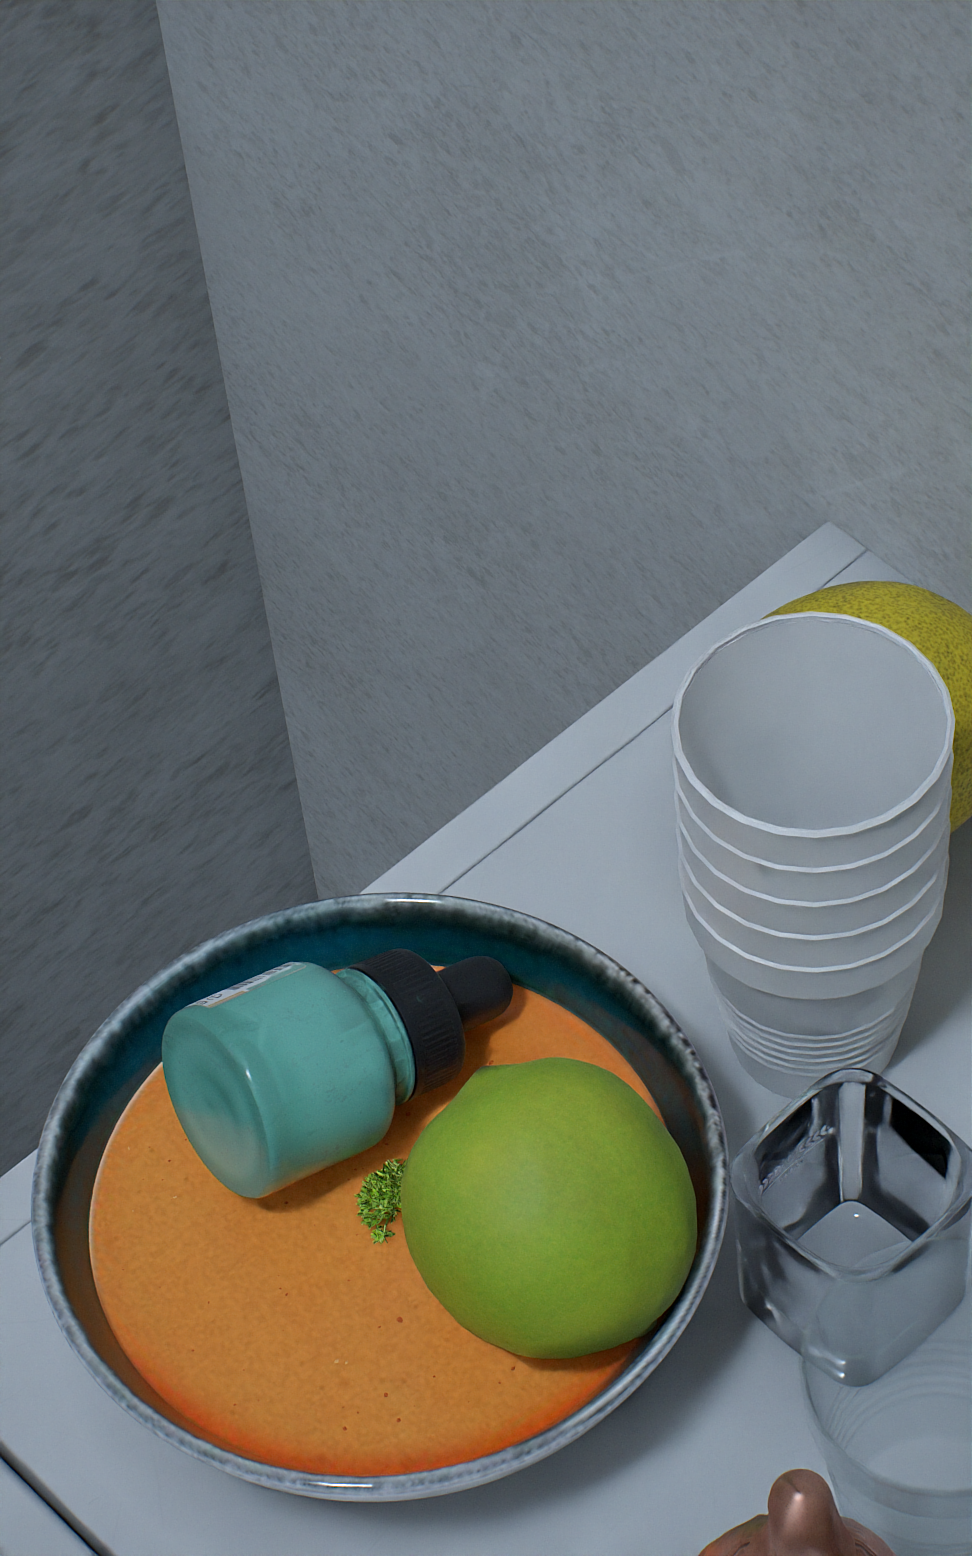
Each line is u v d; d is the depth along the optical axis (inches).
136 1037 40.00
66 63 50.76
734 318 44.98
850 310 42.96
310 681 61.84
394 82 47.70
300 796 65.34
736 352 45.42
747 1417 39.36
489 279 48.97
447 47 46.17
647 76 43.18
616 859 43.49
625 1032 39.85
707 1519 38.73
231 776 63.53
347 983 39.02
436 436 52.91
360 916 40.56
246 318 55.26
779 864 37.33
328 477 56.47
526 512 52.23
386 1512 38.99
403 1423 37.73
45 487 55.68
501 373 50.30
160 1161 39.64
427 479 53.96
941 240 40.76
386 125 48.54
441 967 40.77
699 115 42.86
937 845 38.10
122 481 56.88
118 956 64.27
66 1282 38.22
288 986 38.42
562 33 43.99
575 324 47.98
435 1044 38.90
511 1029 40.31
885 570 45.64
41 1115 65.45
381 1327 38.37
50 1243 38.40
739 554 48.40
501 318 49.37
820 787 40.10
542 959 40.27
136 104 52.23
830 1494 32.69
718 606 49.68
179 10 50.93
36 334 53.56
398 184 49.26
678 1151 37.40
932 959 42.45
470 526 53.83
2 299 52.62
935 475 43.73
